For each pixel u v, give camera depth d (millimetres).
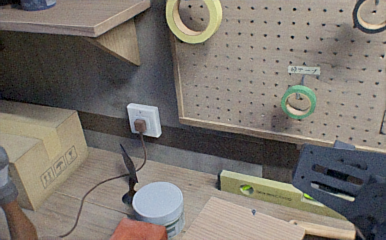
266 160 877
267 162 878
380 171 321
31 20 704
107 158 1076
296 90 671
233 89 773
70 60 983
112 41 766
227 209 616
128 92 954
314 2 617
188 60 783
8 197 647
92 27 634
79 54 958
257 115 782
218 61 754
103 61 935
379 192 256
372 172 323
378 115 671
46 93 1099
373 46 614
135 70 906
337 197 331
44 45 996
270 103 753
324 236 739
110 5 750
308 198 830
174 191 821
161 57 852
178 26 694
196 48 760
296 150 826
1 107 1068
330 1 606
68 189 974
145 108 929
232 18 693
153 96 925
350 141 721
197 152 961
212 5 643
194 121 857
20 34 1013
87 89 1014
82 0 813
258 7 661
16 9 796
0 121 994
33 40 1004
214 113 827
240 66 738
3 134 938
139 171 1012
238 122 812
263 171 898
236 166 929
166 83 886
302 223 756
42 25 682
